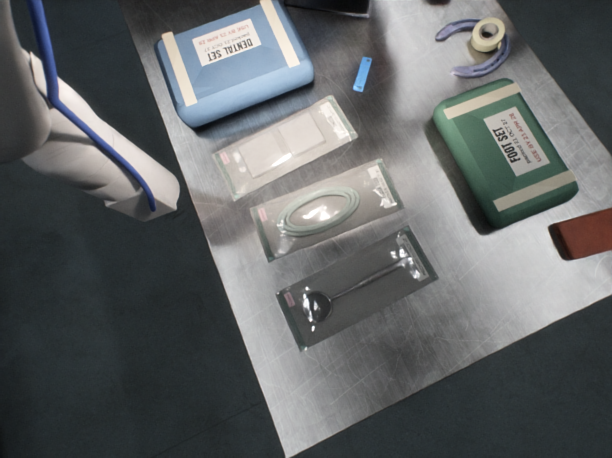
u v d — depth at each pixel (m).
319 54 0.637
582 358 1.312
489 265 0.528
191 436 1.285
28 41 1.771
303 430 0.477
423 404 1.287
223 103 0.567
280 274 0.534
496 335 0.502
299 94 0.616
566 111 0.591
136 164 0.454
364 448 1.257
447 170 0.570
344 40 0.643
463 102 0.549
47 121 0.309
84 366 1.361
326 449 1.260
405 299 0.519
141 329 1.390
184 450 1.274
